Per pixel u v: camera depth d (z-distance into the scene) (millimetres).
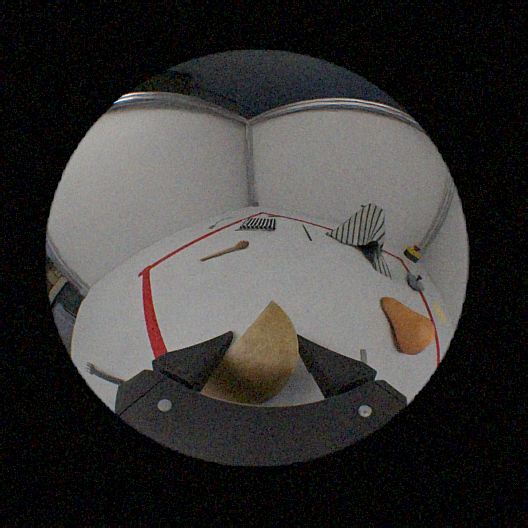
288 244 278
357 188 310
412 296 82
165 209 339
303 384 55
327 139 246
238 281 180
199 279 183
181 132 191
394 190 177
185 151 265
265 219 441
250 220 434
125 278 169
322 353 52
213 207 552
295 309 133
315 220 480
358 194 323
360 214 221
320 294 149
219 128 288
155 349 72
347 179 319
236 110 528
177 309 129
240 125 344
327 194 434
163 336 91
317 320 115
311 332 104
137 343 68
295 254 240
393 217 238
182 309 130
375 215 173
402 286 114
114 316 81
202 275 192
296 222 436
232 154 449
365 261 206
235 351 73
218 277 188
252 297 154
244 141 442
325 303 134
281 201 642
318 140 274
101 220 120
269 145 426
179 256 249
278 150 424
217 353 57
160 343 81
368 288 139
